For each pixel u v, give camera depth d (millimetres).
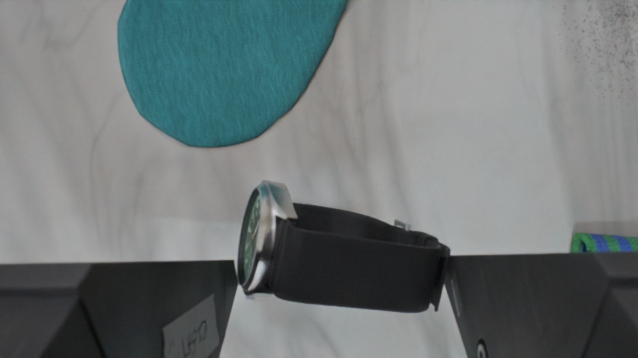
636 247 234
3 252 159
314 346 199
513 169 222
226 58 173
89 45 161
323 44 185
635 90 241
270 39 177
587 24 227
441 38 203
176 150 174
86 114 163
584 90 230
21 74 155
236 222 183
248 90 177
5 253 159
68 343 59
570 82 227
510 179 222
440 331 218
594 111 234
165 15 165
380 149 199
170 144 173
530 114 222
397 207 205
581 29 226
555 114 226
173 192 175
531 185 226
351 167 196
